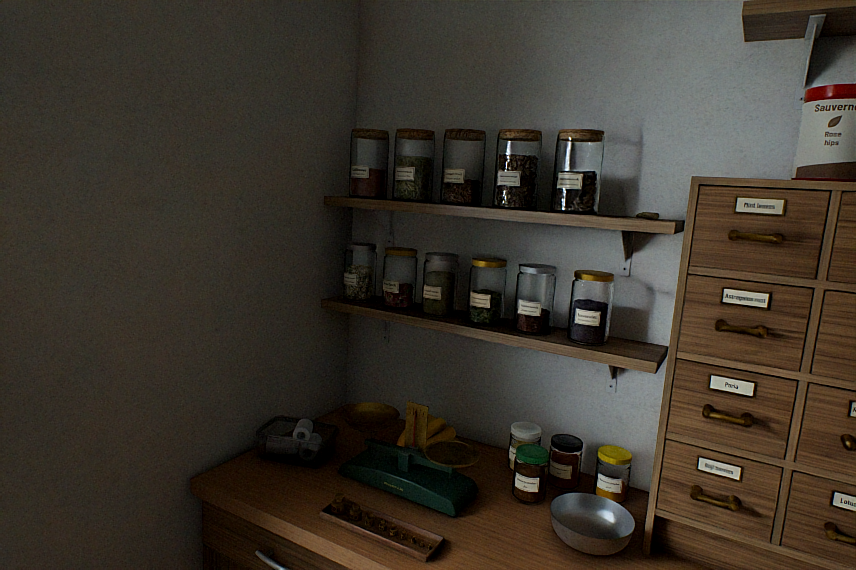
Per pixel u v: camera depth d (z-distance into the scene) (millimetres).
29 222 1004
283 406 1637
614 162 1384
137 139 1154
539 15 1433
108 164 1110
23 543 1068
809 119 1040
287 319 1603
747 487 1060
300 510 1254
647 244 1368
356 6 1679
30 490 1066
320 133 1618
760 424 1037
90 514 1175
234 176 1377
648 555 1166
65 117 1032
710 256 1046
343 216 1757
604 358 1282
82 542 1168
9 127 958
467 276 1620
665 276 1357
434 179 1636
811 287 1025
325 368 1780
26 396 1038
